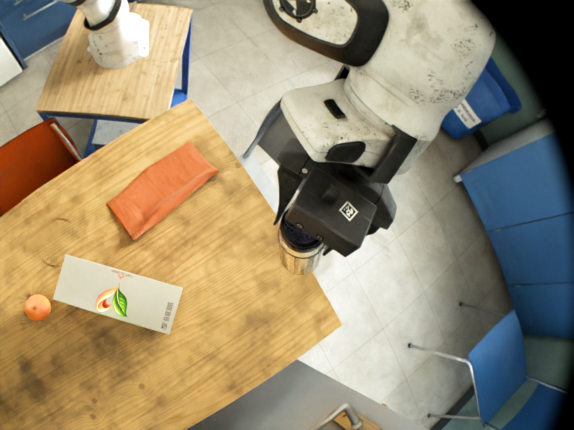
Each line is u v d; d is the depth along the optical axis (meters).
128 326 0.847
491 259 1.588
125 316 0.531
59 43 1.639
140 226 0.830
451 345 1.572
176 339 0.846
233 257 0.852
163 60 0.923
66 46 0.927
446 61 0.146
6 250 0.855
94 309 0.531
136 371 0.843
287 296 0.848
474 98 1.230
